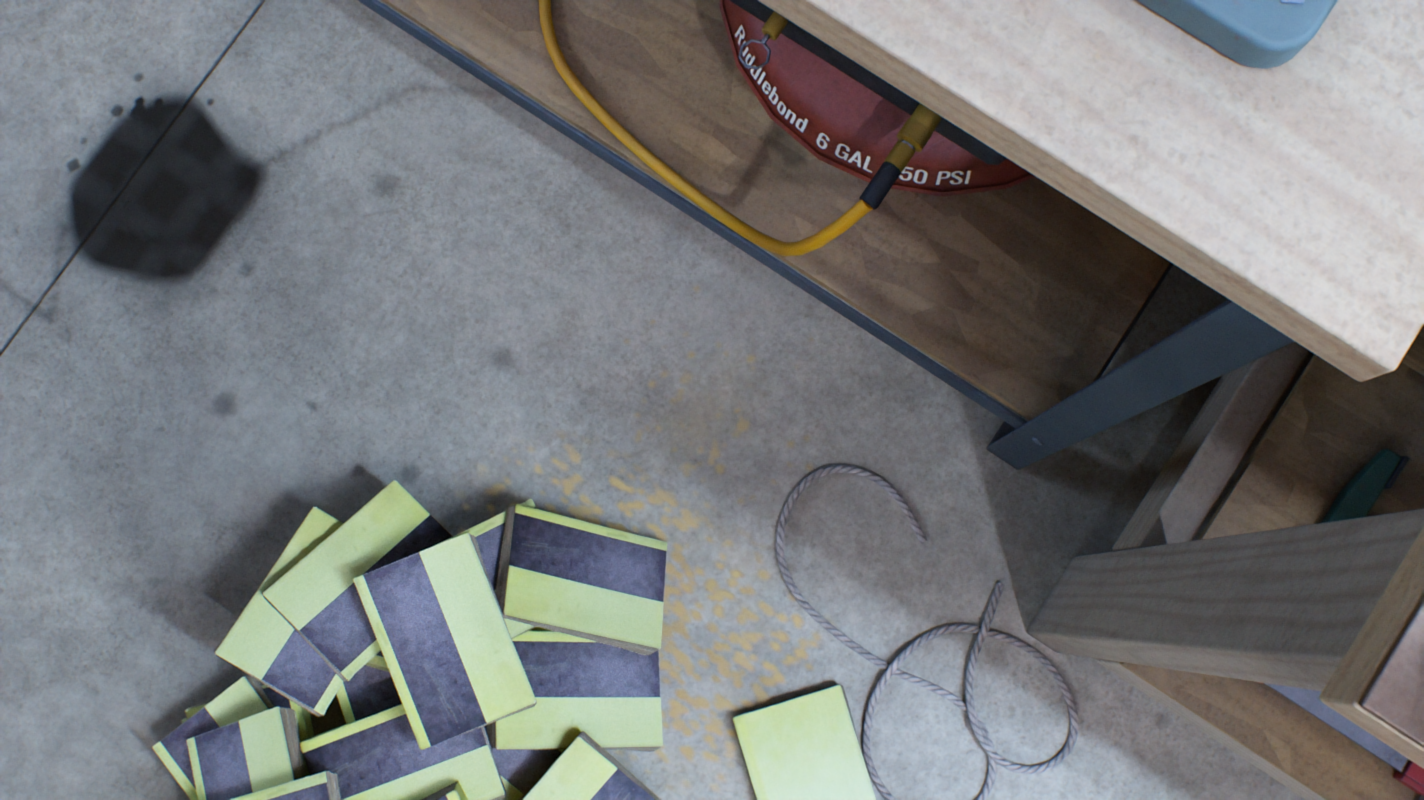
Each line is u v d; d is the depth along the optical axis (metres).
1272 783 1.452
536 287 1.527
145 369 1.518
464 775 1.352
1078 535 1.488
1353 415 1.260
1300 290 0.657
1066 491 1.494
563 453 1.503
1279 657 0.794
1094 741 1.459
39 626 1.482
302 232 1.537
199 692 1.472
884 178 1.088
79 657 1.478
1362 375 0.677
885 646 1.474
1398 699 0.583
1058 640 1.360
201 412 1.512
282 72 1.562
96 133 1.554
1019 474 1.497
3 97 1.561
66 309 1.528
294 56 1.564
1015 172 1.192
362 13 1.571
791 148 1.340
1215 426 1.272
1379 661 0.590
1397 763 1.207
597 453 1.503
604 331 1.520
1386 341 0.653
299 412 1.511
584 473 1.500
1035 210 1.330
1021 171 1.195
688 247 1.532
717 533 1.491
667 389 1.512
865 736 1.454
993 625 1.476
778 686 1.469
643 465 1.501
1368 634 0.615
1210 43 0.668
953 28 0.675
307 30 1.568
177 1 1.574
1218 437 1.271
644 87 1.349
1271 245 0.660
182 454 1.506
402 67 1.562
